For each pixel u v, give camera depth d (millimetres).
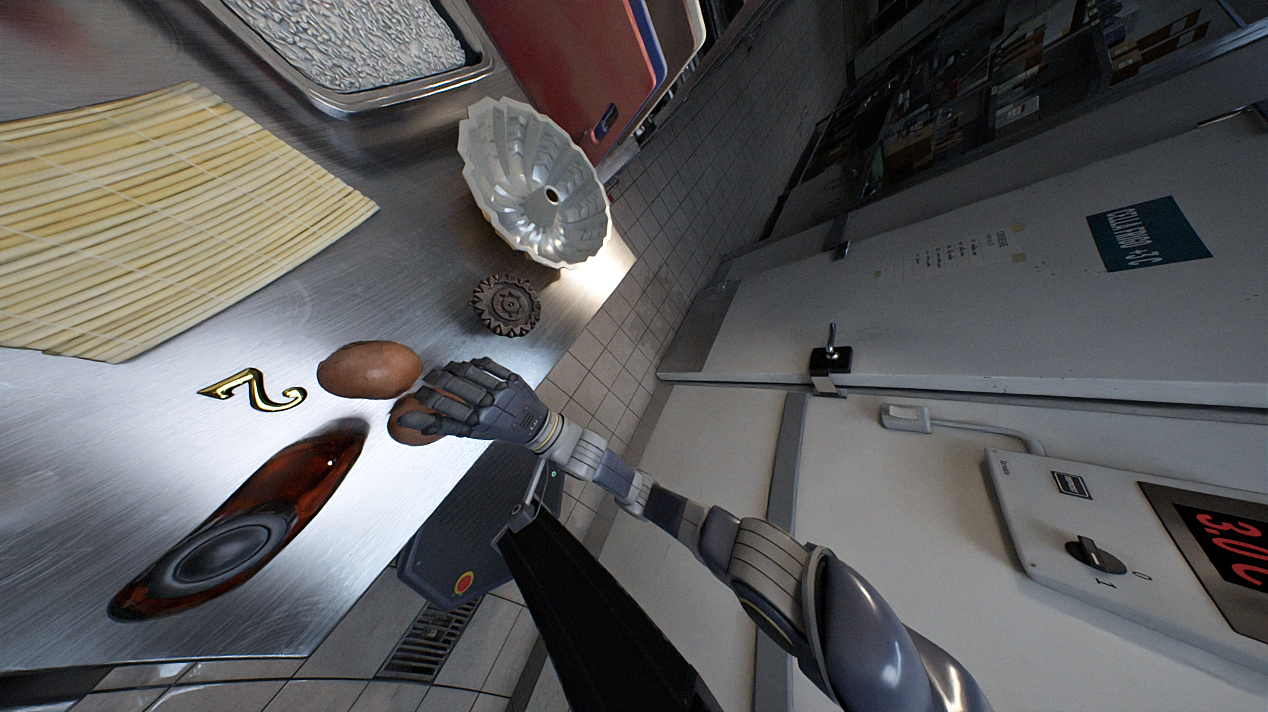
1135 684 684
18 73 307
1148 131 1391
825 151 4581
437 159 451
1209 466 792
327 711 992
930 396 1051
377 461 374
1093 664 703
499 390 322
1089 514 755
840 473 1031
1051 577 726
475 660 1196
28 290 287
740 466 1236
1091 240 1100
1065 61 3586
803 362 1304
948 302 1162
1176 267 964
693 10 718
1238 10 2945
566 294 567
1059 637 726
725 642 946
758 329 1638
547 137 502
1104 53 2900
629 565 1263
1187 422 838
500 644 1248
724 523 469
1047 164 1506
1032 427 913
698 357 1797
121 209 309
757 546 414
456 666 1161
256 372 329
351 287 375
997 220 1314
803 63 4674
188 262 317
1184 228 1021
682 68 782
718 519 475
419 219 425
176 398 312
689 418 1599
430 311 418
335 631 991
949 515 867
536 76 703
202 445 316
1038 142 1625
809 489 1047
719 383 1637
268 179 349
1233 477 776
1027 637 736
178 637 312
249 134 348
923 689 327
